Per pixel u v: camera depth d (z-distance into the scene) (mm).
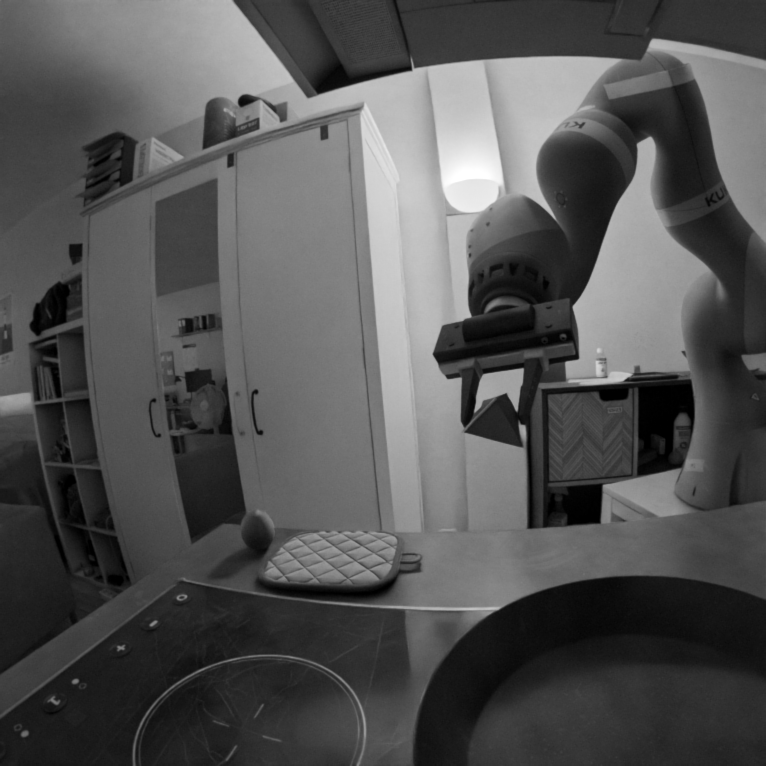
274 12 259
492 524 1553
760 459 488
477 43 322
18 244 2091
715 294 536
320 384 1109
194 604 303
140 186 1154
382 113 1509
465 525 1658
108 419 1303
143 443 1275
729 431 538
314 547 408
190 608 296
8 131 1137
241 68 1376
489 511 1550
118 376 1267
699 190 452
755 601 168
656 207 540
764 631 153
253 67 1389
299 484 1161
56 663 196
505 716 172
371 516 1128
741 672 147
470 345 357
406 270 1579
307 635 266
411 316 1598
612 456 1173
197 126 1685
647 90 396
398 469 1256
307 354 1107
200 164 1108
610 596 232
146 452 1277
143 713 169
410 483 1454
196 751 149
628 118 457
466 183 1317
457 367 361
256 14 244
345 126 1005
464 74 1346
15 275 2123
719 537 320
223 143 1060
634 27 258
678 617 204
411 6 265
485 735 160
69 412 1596
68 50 871
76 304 1512
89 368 1297
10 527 856
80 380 1676
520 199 427
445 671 182
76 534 1818
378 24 291
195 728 166
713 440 566
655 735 132
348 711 190
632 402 1142
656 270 1379
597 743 139
